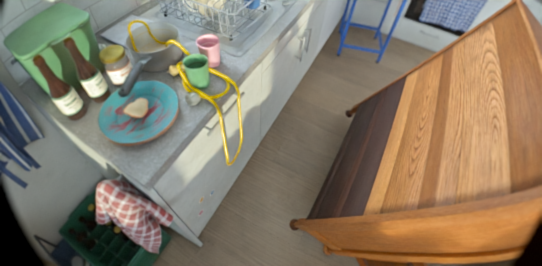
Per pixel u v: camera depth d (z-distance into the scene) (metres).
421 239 0.707
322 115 1.865
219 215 1.349
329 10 1.851
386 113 1.210
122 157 0.585
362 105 1.565
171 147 0.614
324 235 1.114
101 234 1.192
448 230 0.607
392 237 0.792
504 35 0.791
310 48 1.762
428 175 0.696
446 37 2.318
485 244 0.567
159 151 0.604
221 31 0.899
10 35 0.569
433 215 0.579
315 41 1.824
